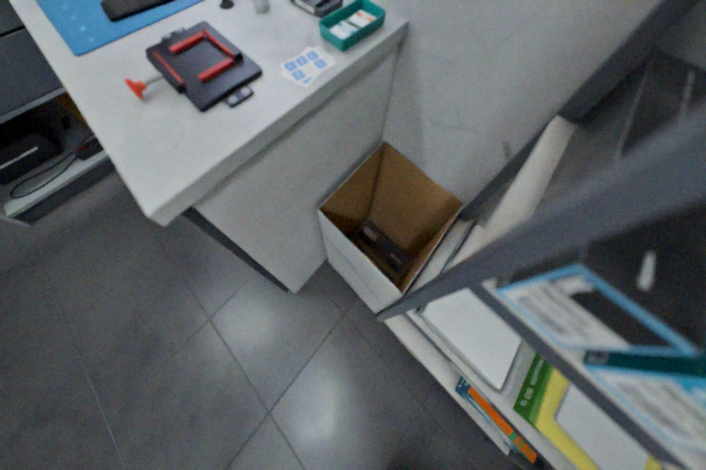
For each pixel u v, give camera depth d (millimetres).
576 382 231
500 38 380
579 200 130
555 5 316
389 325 856
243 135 327
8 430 801
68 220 1132
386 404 855
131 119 335
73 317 953
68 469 763
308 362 905
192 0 471
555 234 151
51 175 1121
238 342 928
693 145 88
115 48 404
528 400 459
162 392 855
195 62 377
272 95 363
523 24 350
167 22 441
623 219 119
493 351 494
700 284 152
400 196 852
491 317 522
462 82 467
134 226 1126
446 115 538
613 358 197
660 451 203
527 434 464
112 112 340
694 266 157
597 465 399
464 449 807
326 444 804
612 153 207
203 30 395
